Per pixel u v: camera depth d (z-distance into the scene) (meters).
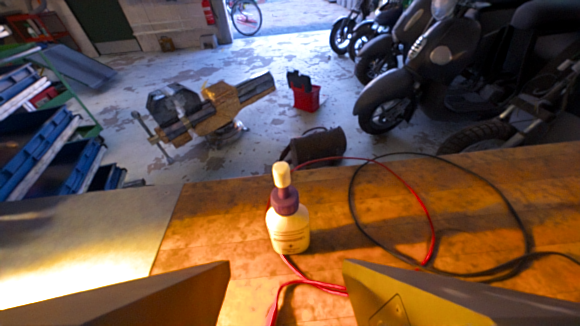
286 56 3.579
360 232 0.251
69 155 1.099
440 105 1.456
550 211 0.253
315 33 4.613
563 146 0.331
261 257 0.238
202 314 0.078
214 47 4.284
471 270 0.213
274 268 0.229
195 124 1.648
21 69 0.810
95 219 0.292
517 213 0.255
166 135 1.540
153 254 0.249
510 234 0.237
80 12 4.031
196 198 0.308
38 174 0.739
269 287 0.215
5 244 0.273
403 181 0.299
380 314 0.071
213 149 1.831
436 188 0.290
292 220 0.192
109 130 2.200
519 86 1.366
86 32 4.248
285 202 0.177
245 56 3.751
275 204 0.178
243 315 0.199
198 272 0.077
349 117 2.045
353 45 2.875
